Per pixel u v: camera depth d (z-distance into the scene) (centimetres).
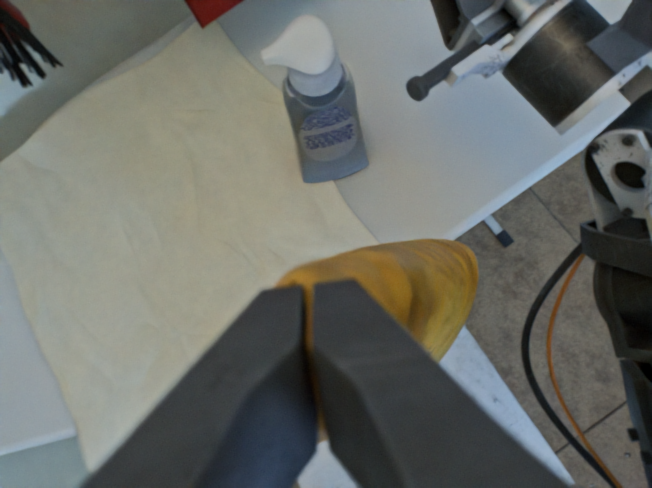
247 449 7.2
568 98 26.1
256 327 8.7
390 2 49.3
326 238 44.3
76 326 45.4
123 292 45.7
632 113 26.0
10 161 50.4
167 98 50.0
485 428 6.0
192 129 48.8
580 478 114.1
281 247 44.7
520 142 44.1
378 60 47.9
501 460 5.6
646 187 23.3
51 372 44.8
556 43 25.6
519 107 44.9
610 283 29.2
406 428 6.2
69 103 51.3
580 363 119.8
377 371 7.3
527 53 26.4
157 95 50.2
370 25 48.9
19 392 44.8
